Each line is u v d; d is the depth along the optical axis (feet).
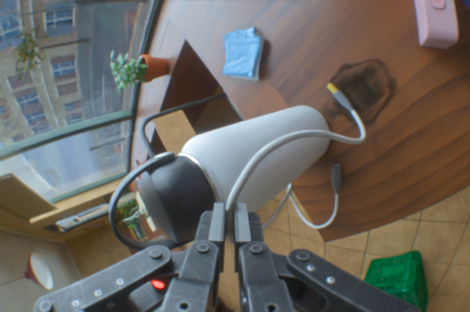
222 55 1.224
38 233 5.444
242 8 0.980
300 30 0.794
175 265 0.217
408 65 0.496
